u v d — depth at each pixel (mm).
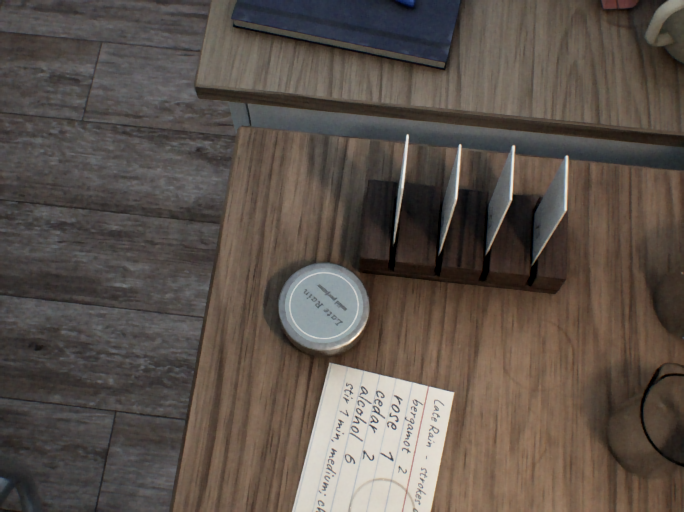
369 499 530
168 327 1502
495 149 891
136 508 1397
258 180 608
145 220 1574
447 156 613
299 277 558
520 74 820
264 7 833
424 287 578
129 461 1423
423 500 529
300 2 834
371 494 531
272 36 838
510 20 841
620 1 843
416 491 531
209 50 833
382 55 827
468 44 832
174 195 1590
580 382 555
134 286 1529
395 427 545
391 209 566
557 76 819
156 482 1411
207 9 1733
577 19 841
